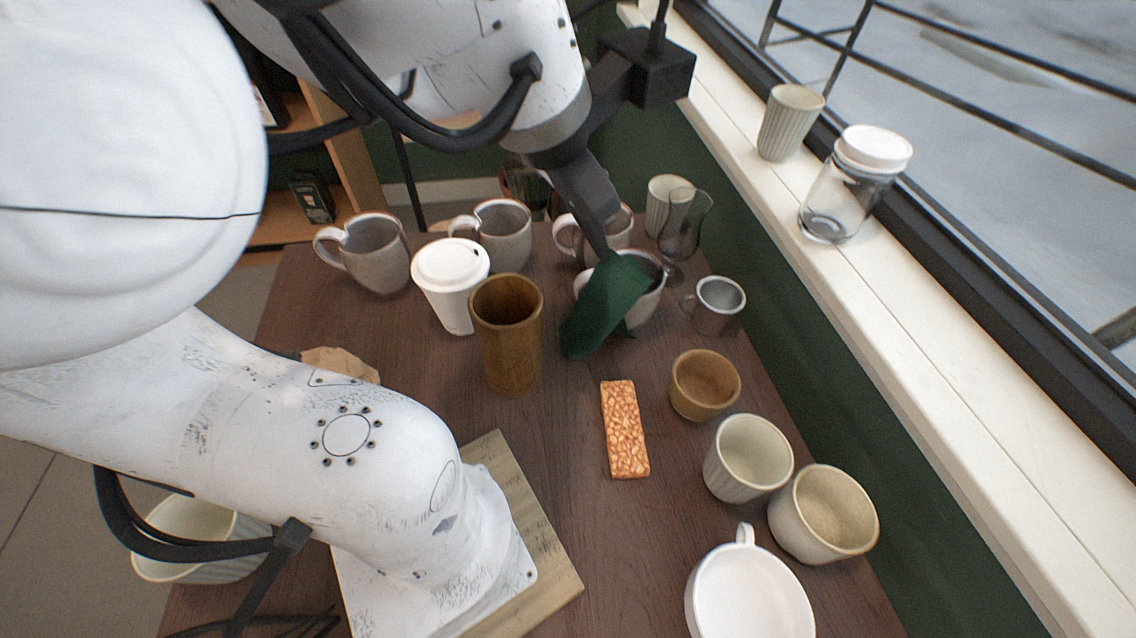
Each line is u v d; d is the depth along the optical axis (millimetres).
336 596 405
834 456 605
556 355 586
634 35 332
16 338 60
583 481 482
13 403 160
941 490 454
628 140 1321
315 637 345
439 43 171
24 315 59
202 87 70
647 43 324
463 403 535
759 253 722
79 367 171
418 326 606
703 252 922
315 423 203
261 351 245
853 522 424
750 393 563
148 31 62
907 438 487
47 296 60
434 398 538
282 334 587
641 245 734
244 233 89
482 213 630
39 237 55
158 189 65
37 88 52
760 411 547
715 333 614
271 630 387
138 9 62
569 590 405
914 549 495
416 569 271
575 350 561
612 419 515
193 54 70
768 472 446
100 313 67
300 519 198
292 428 201
